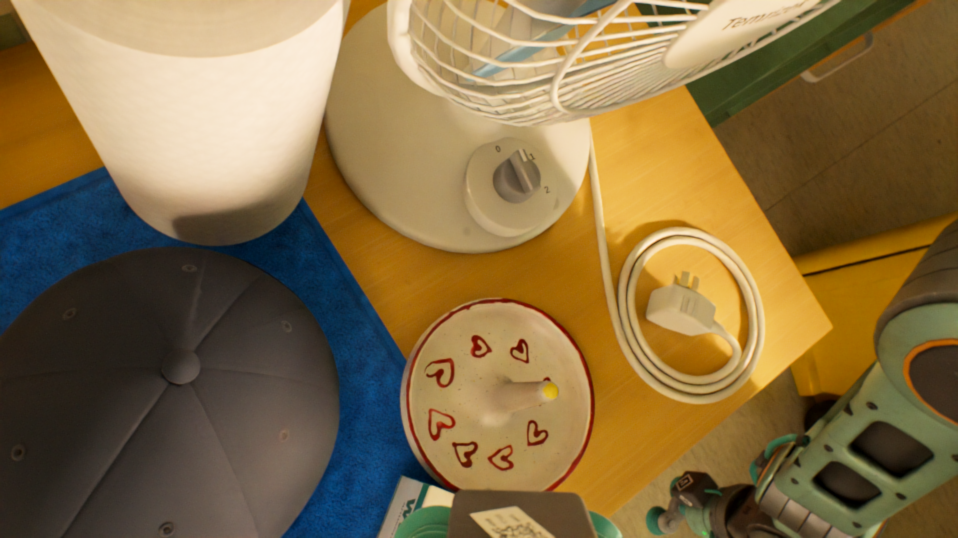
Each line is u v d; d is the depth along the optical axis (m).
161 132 0.250
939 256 0.307
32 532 0.249
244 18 0.207
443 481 0.402
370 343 0.430
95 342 0.269
